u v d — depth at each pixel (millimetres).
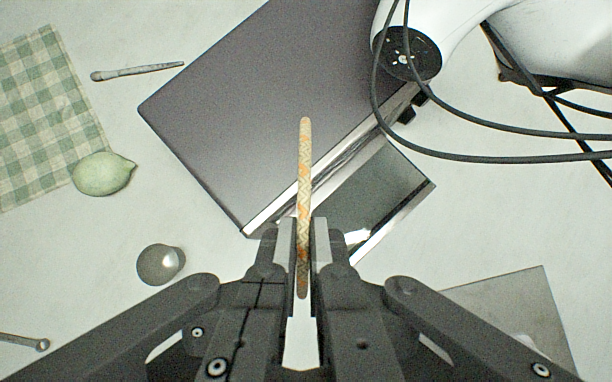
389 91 419
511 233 592
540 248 589
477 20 250
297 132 409
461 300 566
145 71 609
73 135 599
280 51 423
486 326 73
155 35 630
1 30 626
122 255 574
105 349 65
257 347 60
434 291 85
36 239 575
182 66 623
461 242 588
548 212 598
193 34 632
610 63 223
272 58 422
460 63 634
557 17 240
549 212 598
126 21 633
